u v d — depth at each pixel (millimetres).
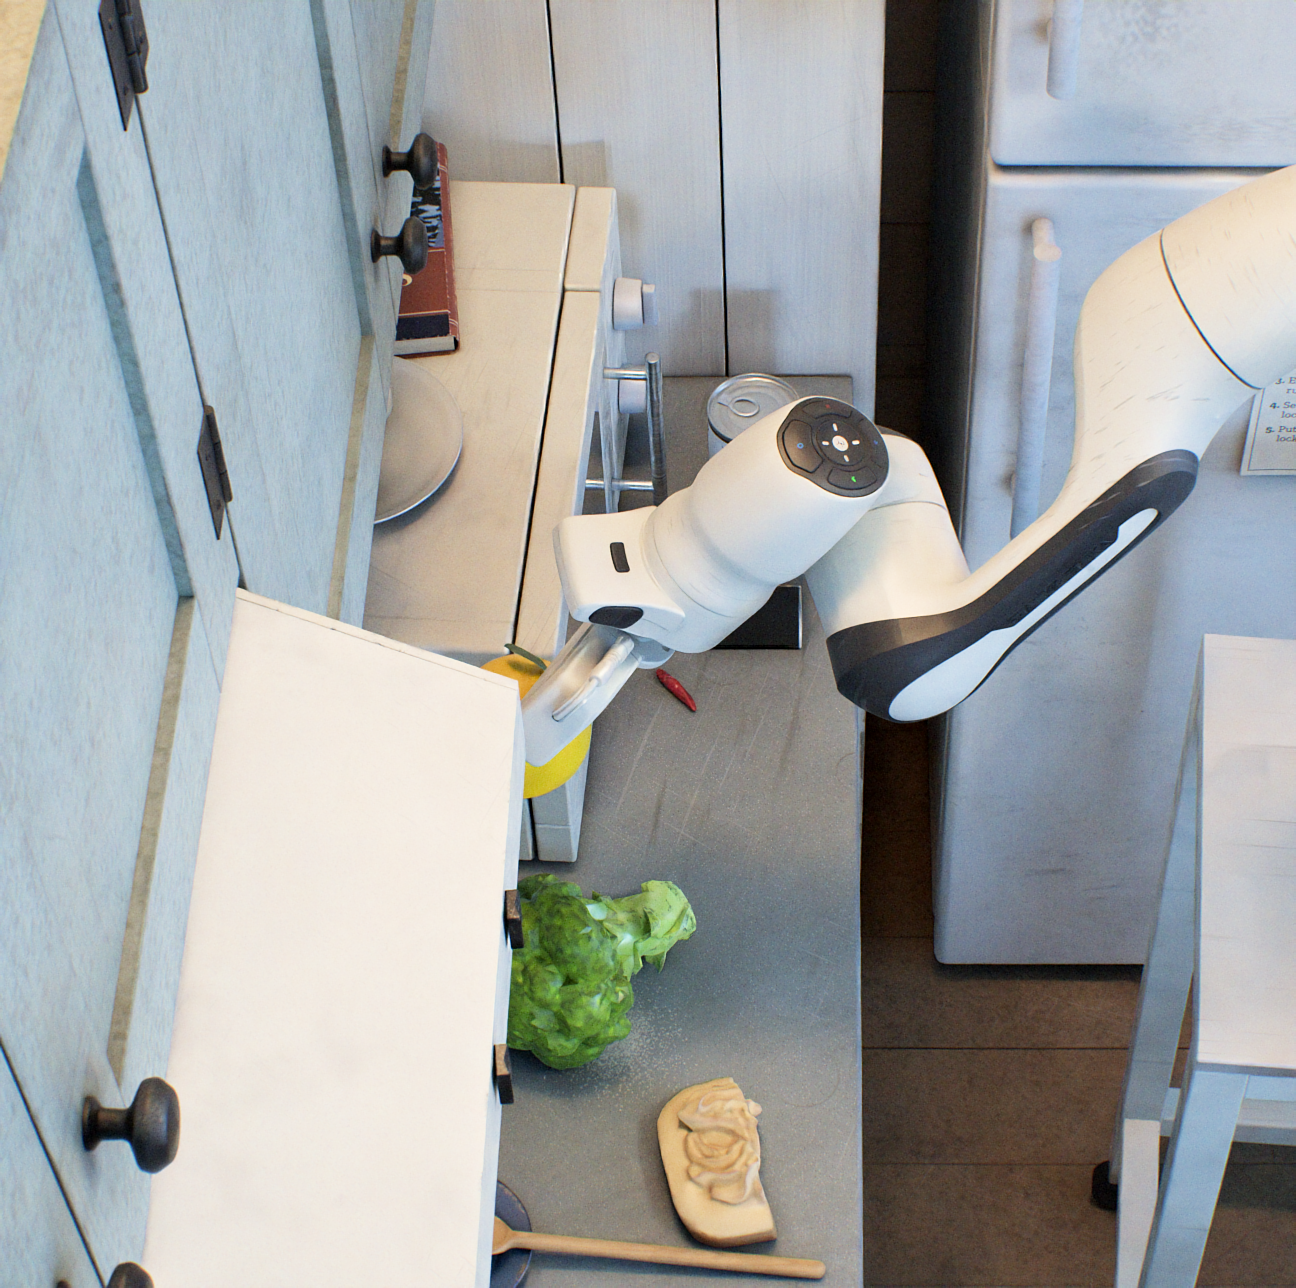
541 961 2072
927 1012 3226
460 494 2138
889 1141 3133
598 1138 2121
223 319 1314
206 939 1256
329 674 1364
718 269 2468
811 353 2543
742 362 2555
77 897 1080
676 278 2478
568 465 2152
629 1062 2157
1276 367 1703
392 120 1901
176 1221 1177
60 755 1056
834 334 2523
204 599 1275
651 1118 2129
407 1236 1223
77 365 1079
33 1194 982
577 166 2383
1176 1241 2350
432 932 1313
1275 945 2184
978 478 2589
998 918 3134
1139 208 2329
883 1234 3067
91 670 1103
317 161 1618
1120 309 1714
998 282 2399
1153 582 2690
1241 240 1673
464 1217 1240
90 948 1100
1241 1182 3082
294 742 1334
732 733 2333
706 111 2331
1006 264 2383
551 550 2105
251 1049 1237
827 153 2361
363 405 1751
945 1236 3062
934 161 3223
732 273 2471
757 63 2290
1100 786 2941
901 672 1784
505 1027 1357
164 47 1184
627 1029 2112
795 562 1780
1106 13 2175
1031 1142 3124
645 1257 2041
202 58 1301
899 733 3455
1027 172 2315
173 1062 1216
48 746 1039
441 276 2241
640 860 2264
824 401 1769
